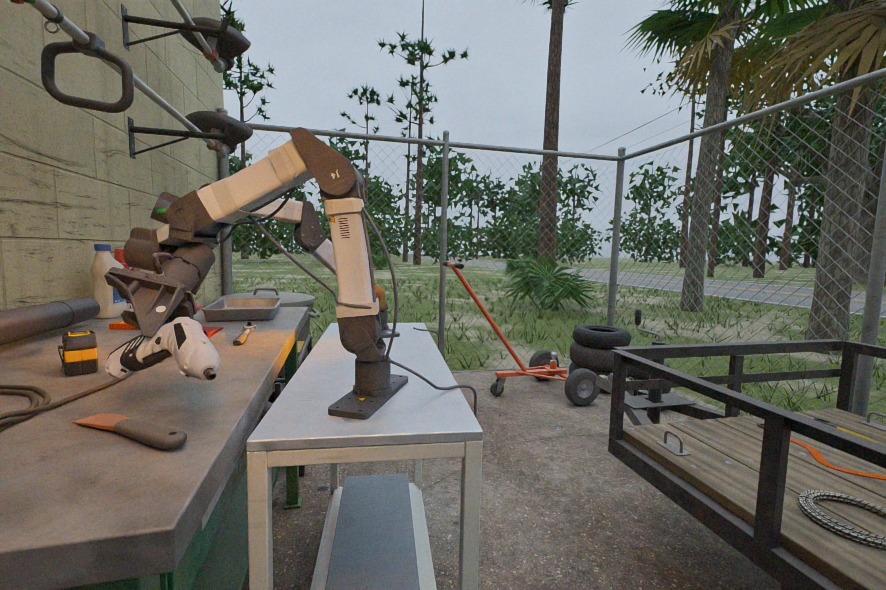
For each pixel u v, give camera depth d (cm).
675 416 256.3
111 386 65.3
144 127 156.5
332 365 90.0
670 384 147.9
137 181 160.7
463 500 59.9
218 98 264.8
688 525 153.0
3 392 60.7
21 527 32.8
